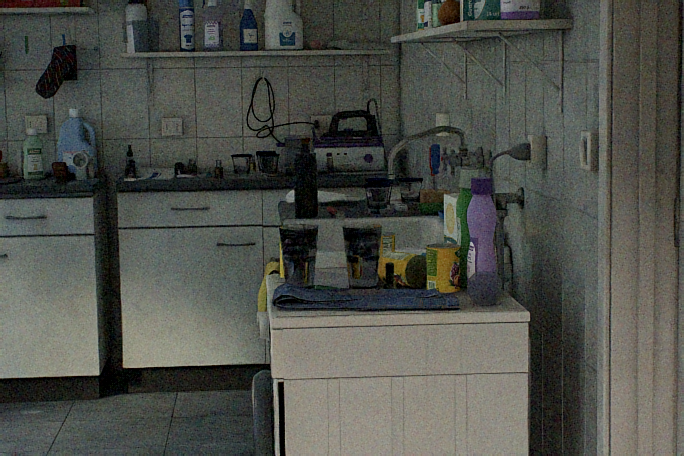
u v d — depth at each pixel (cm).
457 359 281.6
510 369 282.6
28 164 577.6
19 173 595.9
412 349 280.7
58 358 560.3
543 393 321.7
